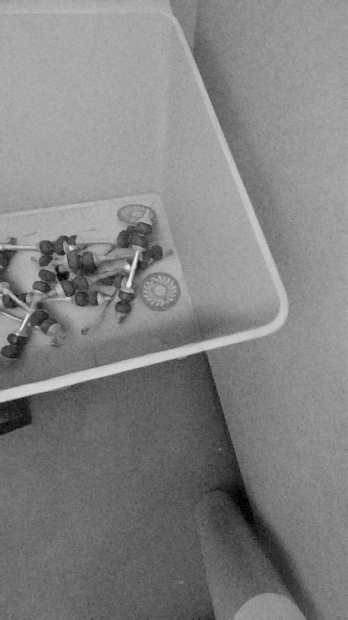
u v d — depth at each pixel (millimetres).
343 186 221
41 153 445
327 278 264
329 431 321
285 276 339
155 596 810
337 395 291
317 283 281
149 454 927
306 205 270
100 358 482
